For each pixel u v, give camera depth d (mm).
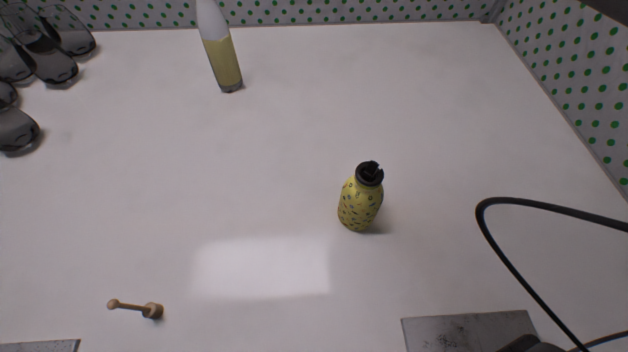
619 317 401
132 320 397
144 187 516
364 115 617
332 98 646
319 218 483
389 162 548
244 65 711
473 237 465
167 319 398
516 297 415
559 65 618
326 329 392
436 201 501
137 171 535
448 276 431
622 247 456
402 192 511
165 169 538
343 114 618
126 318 399
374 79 682
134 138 579
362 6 772
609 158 526
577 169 540
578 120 581
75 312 403
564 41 604
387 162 548
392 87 667
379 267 438
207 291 419
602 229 473
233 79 625
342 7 771
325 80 680
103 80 678
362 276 431
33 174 531
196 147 567
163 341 384
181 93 654
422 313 403
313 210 491
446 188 516
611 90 517
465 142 576
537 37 671
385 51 744
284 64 713
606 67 524
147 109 625
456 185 520
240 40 770
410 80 681
